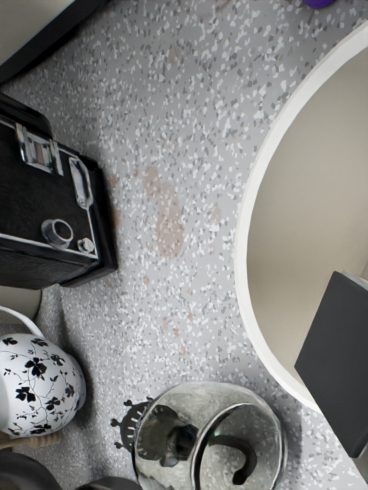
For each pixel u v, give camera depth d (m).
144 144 0.213
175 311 0.229
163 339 0.241
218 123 0.184
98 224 0.236
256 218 0.086
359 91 0.074
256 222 0.087
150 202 0.220
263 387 0.205
